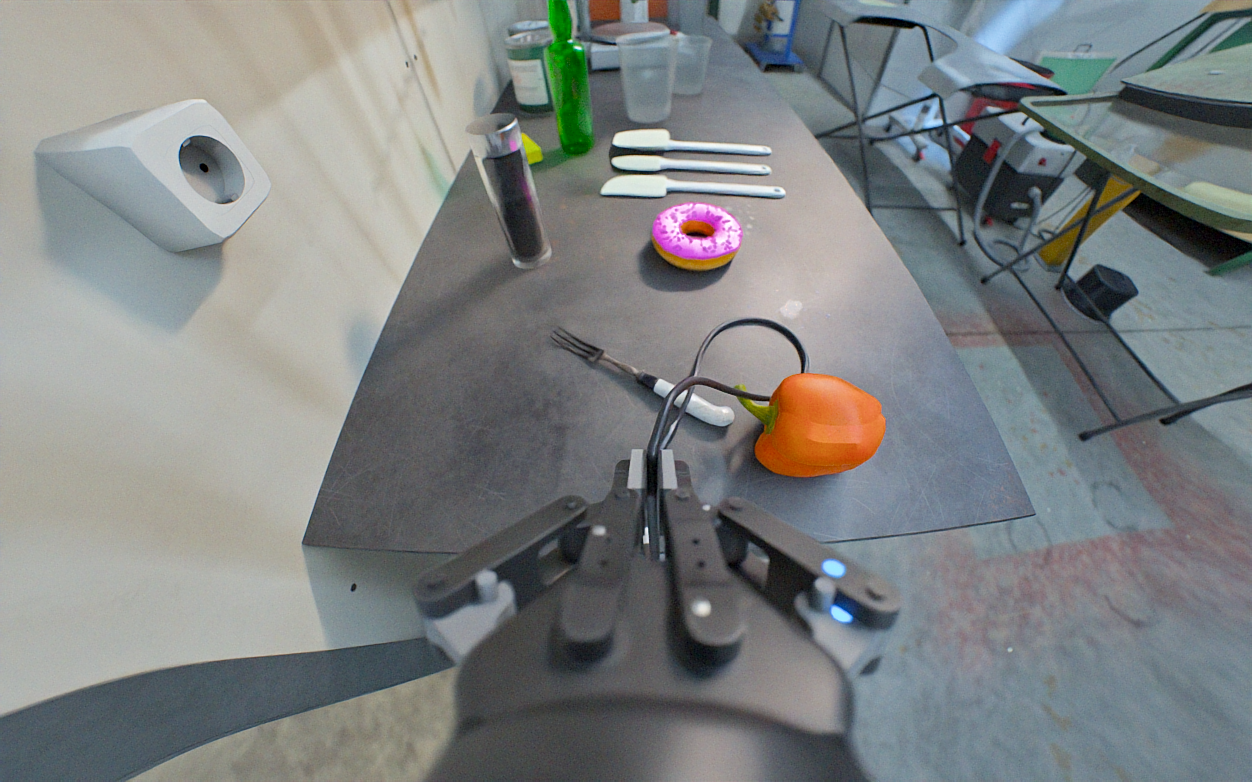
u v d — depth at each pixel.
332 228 0.315
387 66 0.377
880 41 2.207
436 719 0.844
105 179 0.136
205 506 0.194
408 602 0.399
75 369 0.137
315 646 0.263
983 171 1.736
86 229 0.140
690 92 0.710
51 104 0.133
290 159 0.262
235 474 0.218
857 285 0.388
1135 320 1.435
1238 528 0.936
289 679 0.230
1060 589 0.893
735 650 0.066
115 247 0.151
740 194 0.488
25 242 0.125
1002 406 1.242
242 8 0.205
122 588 0.147
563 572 0.118
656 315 0.377
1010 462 0.272
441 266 0.439
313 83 0.276
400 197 0.420
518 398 0.331
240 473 0.222
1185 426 1.130
